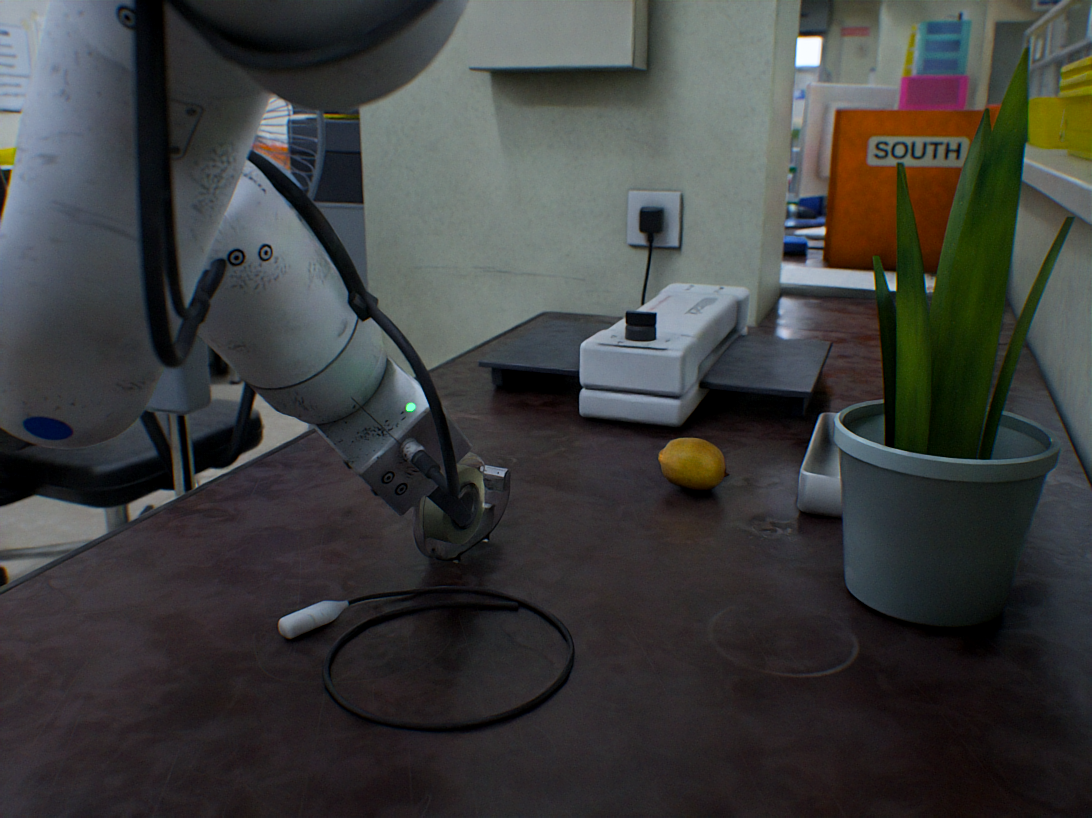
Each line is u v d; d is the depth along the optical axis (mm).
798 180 2416
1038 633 602
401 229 1696
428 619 617
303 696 534
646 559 701
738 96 1446
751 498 814
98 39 341
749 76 1433
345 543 726
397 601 639
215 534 741
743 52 1428
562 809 448
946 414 599
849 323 1506
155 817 442
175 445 1510
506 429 991
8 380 418
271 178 475
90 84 355
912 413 611
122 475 1852
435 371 1215
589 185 1560
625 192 1543
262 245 448
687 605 635
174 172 381
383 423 533
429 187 1657
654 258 1554
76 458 1865
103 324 395
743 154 1465
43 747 491
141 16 256
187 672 557
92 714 518
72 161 369
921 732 505
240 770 474
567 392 1125
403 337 494
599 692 539
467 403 1080
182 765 477
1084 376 956
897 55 6328
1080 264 1046
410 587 658
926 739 499
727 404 1080
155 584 661
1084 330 982
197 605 633
